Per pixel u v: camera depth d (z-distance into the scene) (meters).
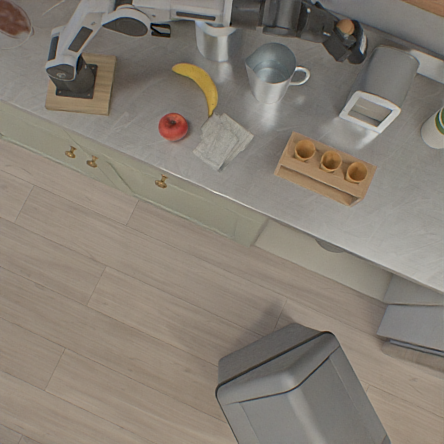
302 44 1.162
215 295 1.961
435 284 1.074
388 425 1.885
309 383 1.125
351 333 1.938
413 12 0.990
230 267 1.979
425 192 1.106
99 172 1.675
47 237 1.997
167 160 1.117
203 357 1.924
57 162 1.914
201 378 1.911
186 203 1.555
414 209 1.100
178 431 1.881
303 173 1.012
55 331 1.939
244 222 1.381
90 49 1.159
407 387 1.907
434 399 1.900
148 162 1.117
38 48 1.160
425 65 1.110
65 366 1.918
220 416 1.889
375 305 1.955
